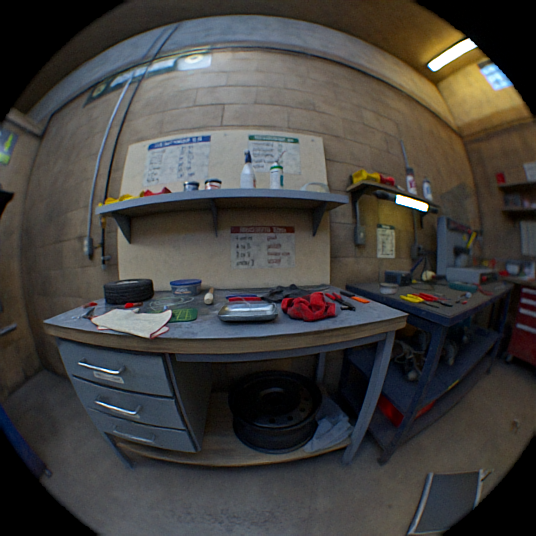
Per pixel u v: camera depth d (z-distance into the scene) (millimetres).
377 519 197
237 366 1062
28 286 706
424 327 525
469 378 746
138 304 605
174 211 884
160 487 392
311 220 1007
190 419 467
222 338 399
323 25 768
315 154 967
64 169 696
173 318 500
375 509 261
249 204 877
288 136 931
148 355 393
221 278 972
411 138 1081
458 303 495
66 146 651
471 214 1313
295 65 871
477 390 668
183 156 859
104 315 437
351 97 967
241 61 811
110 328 373
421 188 1136
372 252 1111
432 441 514
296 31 781
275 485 521
